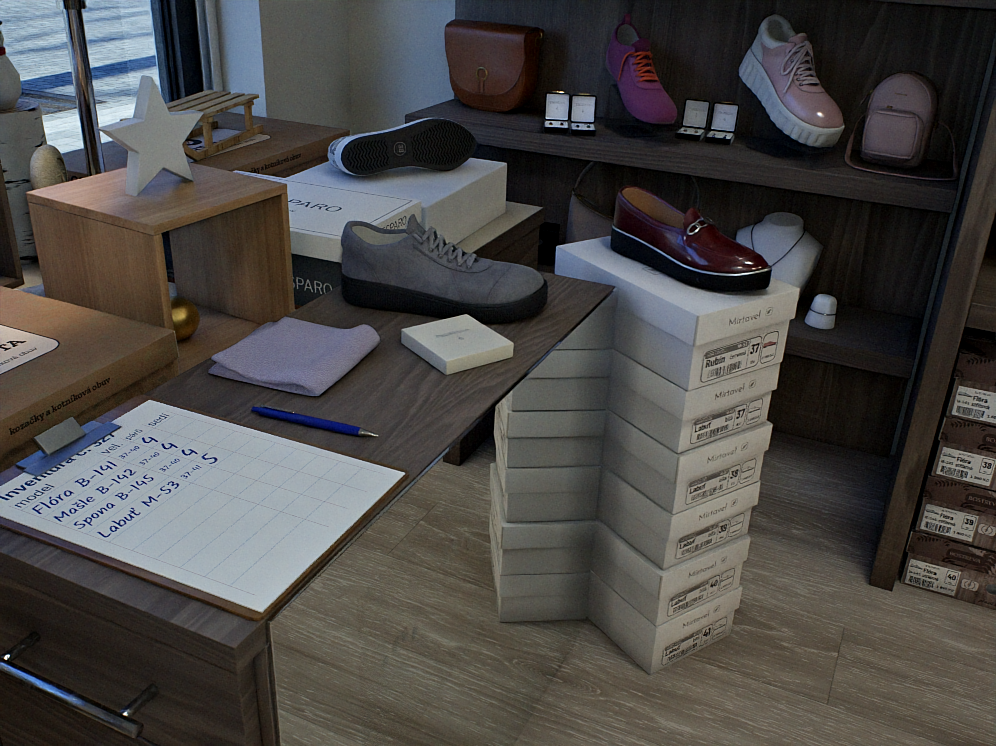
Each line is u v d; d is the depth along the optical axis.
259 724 0.739
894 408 2.051
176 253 1.376
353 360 1.051
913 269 1.924
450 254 1.187
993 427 1.534
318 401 0.991
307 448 0.898
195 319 1.266
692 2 1.911
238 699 0.709
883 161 1.761
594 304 1.257
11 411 0.891
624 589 1.486
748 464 1.409
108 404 1.003
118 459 0.870
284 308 1.304
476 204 1.759
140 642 0.736
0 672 0.760
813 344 1.841
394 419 0.963
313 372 1.007
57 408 0.935
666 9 1.937
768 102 1.791
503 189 1.865
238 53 2.061
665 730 1.387
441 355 1.059
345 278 1.214
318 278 1.382
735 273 1.259
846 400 2.090
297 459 0.880
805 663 1.521
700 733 1.385
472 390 1.026
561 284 1.318
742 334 1.278
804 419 2.149
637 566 1.435
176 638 0.692
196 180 1.231
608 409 1.420
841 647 1.557
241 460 0.875
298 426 0.944
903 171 1.739
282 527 0.785
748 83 1.837
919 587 1.698
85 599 0.724
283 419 0.949
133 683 0.763
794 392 2.135
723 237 1.302
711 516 1.406
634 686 1.463
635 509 1.418
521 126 1.969
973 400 1.534
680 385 1.270
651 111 1.827
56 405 0.933
